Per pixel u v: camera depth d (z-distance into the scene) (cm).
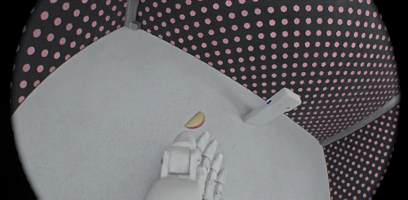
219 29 35.6
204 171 12.2
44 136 11.9
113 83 25.4
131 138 21.5
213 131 31.1
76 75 21.1
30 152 8.8
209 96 37.1
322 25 24.2
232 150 30.3
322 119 48.3
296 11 24.9
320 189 37.1
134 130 22.6
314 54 31.0
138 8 34.7
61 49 17.8
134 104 25.5
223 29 35.3
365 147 32.5
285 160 36.9
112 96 23.8
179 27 37.9
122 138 20.6
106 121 20.6
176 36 40.5
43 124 12.6
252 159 31.3
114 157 18.1
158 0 32.0
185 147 6.0
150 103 27.5
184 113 30.2
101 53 27.6
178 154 5.1
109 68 26.7
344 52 25.8
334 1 18.0
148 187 18.0
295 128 51.9
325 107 43.1
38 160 9.3
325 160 52.9
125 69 28.9
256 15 29.6
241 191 24.7
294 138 46.9
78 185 12.1
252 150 33.1
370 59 21.6
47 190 8.1
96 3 20.5
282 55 35.5
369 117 34.7
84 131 17.3
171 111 28.9
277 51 35.1
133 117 23.9
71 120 16.6
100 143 18.0
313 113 47.6
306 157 44.2
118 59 29.4
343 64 28.4
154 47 38.3
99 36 29.0
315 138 59.2
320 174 43.0
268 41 33.9
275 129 43.5
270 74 41.7
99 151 17.2
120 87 25.8
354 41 21.8
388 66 17.9
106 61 27.2
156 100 28.6
